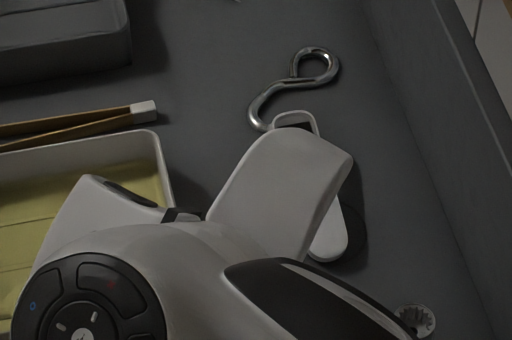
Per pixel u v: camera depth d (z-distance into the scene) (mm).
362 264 1095
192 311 525
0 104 1203
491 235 1014
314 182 711
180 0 1288
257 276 560
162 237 568
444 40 1043
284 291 555
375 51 1246
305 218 710
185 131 1184
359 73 1229
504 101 983
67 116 1175
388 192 1142
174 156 1166
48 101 1205
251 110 1187
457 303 1071
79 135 1175
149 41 1253
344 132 1184
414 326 1026
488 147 985
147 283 521
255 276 560
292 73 1215
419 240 1110
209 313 531
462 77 1016
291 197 712
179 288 528
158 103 1204
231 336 531
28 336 533
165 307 517
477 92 997
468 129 1024
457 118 1046
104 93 1212
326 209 715
